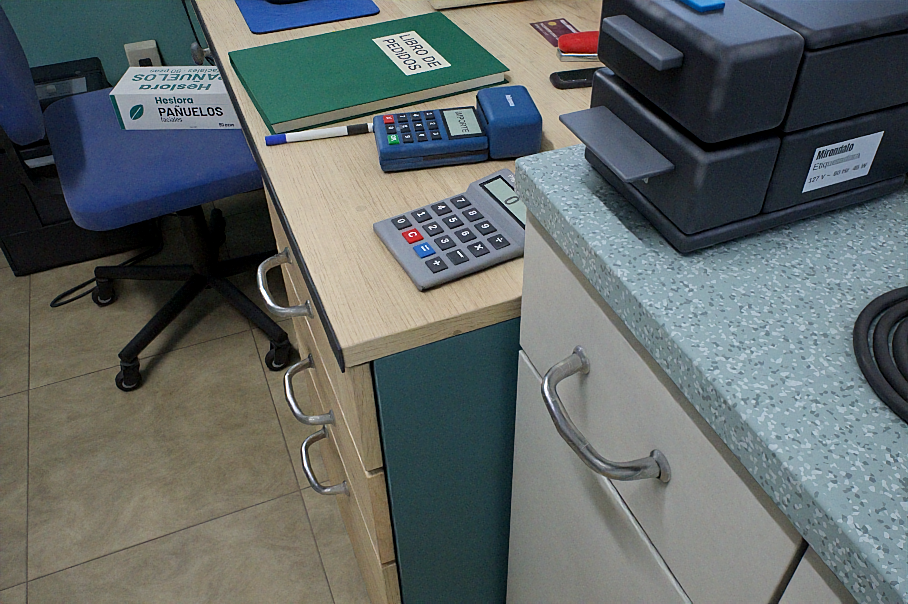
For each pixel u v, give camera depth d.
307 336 0.957
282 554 1.312
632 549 0.561
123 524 1.360
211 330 1.727
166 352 1.678
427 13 1.088
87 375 1.629
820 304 0.428
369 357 0.639
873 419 0.367
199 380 1.614
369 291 0.671
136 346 1.550
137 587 1.271
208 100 1.395
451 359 0.680
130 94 1.389
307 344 0.990
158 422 1.531
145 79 1.431
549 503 0.711
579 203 0.504
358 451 0.754
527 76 0.978
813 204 0.476
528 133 0.806
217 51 1.048
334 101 0.894
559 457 0.654
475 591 0.967
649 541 0.538
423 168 0.819
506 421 0.769
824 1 0.421
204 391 1.591
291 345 1.688
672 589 0.517
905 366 0.384
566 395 0.602
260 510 1.377
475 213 0.728
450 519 0.841
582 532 0.650
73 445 1.491
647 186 0.470
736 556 0.430
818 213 0.483
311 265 0.699
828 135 0.440
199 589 1.267
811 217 0.489
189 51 1.970
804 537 0.351
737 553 0.428
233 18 1.133
